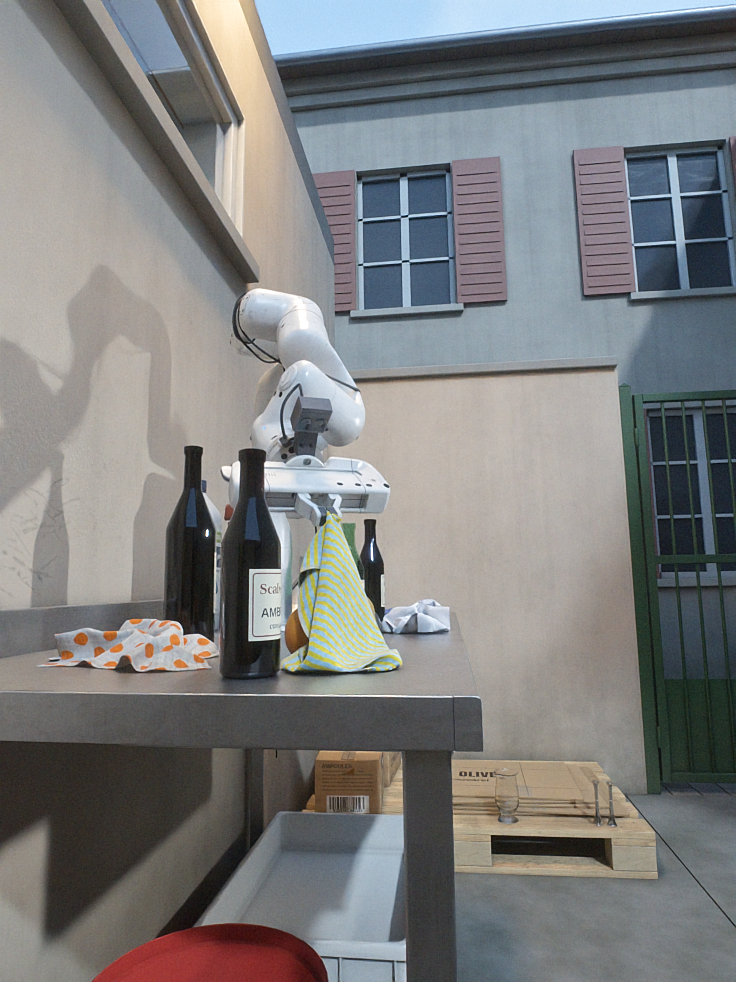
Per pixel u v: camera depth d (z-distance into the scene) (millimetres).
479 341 6088
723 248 6044
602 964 1528
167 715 508
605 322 5959
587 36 6131
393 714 486
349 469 804
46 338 905
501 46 6244
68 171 970
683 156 6228
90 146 1035
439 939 472
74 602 954
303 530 2530
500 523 2987
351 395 951
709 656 5423
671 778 2738
